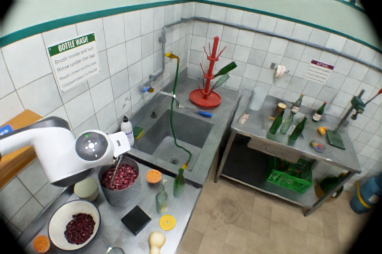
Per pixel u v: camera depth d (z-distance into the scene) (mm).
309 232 1677
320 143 1452
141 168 1112
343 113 1640
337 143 1466
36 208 735
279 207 1886
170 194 1001
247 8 1497
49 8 548
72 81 740
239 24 1599
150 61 1294
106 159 438
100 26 784
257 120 1621
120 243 780
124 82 1094
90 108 899
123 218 843
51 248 707
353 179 1969
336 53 1380
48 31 574
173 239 822
